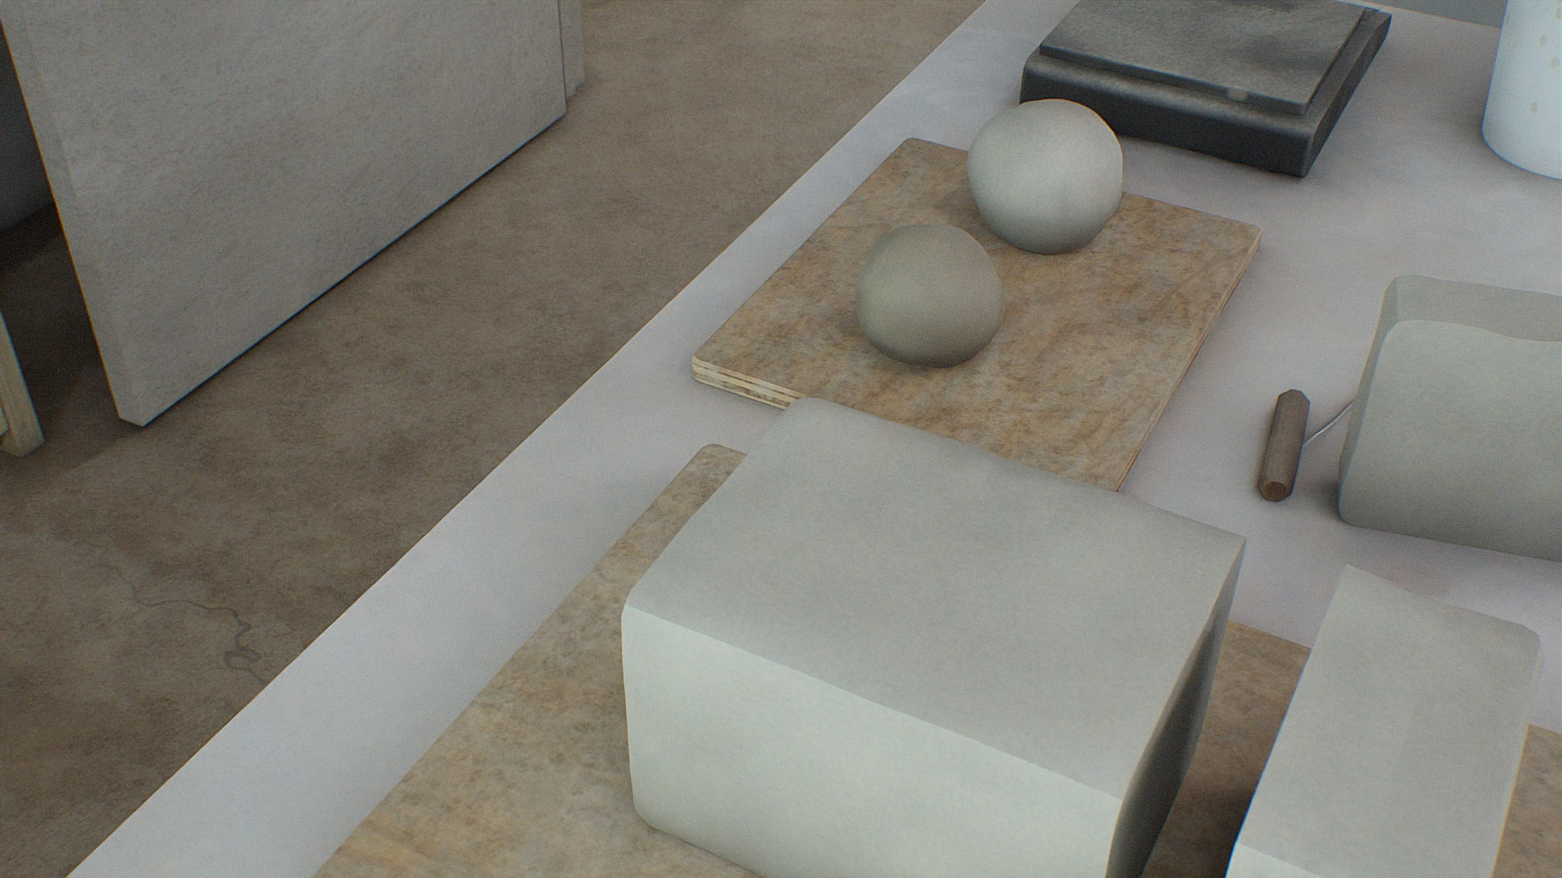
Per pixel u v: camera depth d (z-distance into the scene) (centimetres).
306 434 213.1
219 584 191.6
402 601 65.6
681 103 283.9
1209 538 51.1
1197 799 56.4
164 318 210.2
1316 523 69.8
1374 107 98.7
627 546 65.8
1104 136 80.7
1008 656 47.0
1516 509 67.1
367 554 195.8
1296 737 44.9
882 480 52.9
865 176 91.7
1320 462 72.9
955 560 50.3
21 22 178.9
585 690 59.9
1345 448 69.9
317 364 224.8
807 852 51.0
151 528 198.9
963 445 54.5
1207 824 55.6
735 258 85.1
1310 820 42.8
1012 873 46.9
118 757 171.7
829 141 274.2
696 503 67.9
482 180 263.1
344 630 64.3
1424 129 96.6
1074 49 93.6
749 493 52.4
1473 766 44.1
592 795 56.2
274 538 197.8
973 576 49.5
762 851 52.2
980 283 72.9
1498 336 62.7
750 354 76.6
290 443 211.7
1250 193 90.8
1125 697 45.9
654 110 281.8
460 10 245.0
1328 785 43.6
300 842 56.5
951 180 89.1
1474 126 97.0
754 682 47.6
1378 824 42.7
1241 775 57.2
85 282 200.5
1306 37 95.1
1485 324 63.0
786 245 86.2
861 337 77.8
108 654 182.9
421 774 56.8
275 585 191.6
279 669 181.5
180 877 55.4
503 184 262.2
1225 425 74.9
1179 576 49.6
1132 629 48.0
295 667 62.8
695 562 49.9
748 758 49.8
